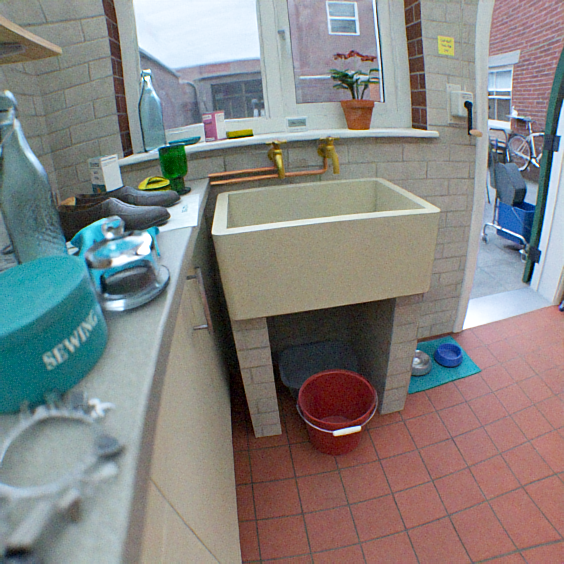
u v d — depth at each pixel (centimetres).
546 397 117.6
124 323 39.1
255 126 125.1
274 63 114.0
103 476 20.4
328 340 155.2
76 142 104.7
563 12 380.9
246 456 117.3
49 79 91.6
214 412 84.8
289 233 83.6
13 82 79.7
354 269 90.9
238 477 108.9
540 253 184.4
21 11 81.7
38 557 15.3
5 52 60.0
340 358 155.6
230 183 120.0
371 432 122.0
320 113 125.8
